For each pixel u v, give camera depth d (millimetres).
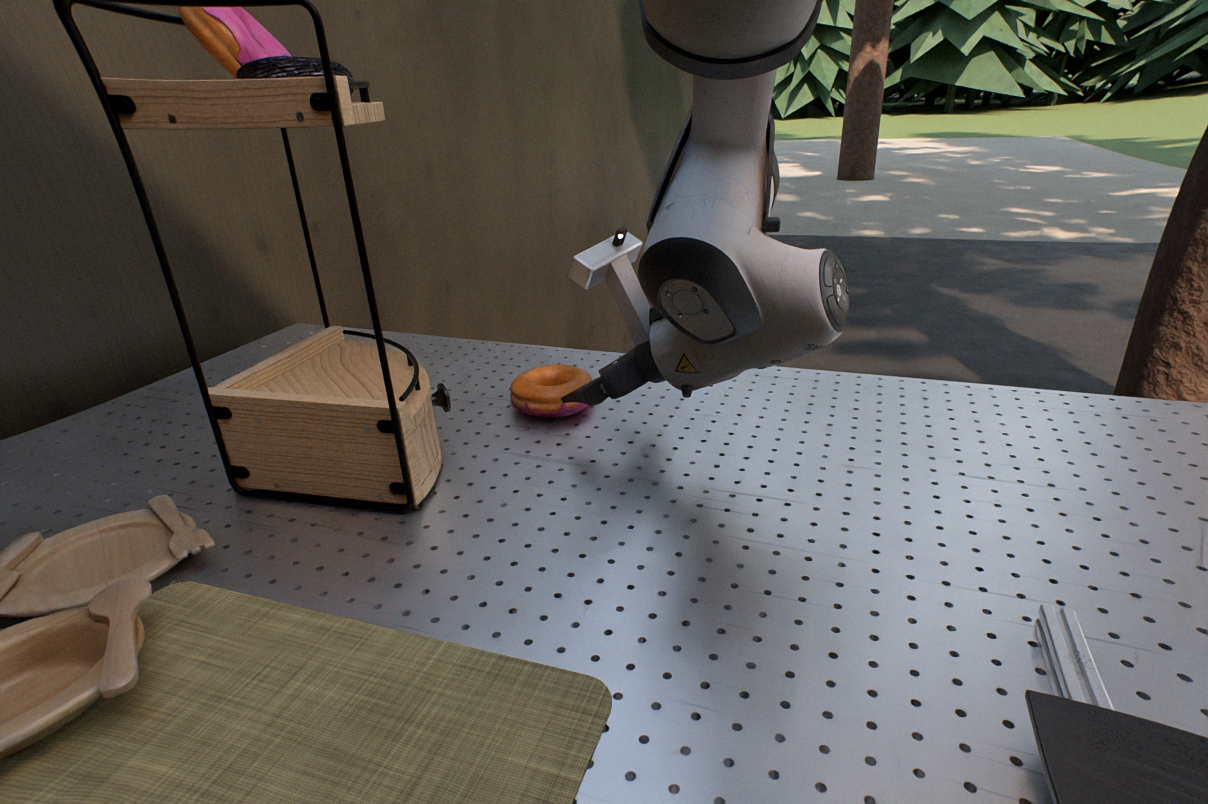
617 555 565
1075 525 582
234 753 405
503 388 895
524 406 797
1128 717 381
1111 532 572
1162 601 499
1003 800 366
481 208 1882
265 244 1222
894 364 3131
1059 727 374
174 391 922
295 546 594
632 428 776
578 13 2331
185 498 672
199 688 451
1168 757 363
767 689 436
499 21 1869
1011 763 385
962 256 4926
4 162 872
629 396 858
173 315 1073
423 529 610
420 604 520
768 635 479
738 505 626
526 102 2058
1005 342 3333
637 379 700
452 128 1717
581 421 797
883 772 381
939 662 452
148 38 1005
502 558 567
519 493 658
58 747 422
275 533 613
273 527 621
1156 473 653
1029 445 709
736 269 533
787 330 568
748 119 548
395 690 444
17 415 899
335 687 448
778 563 549
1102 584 515
